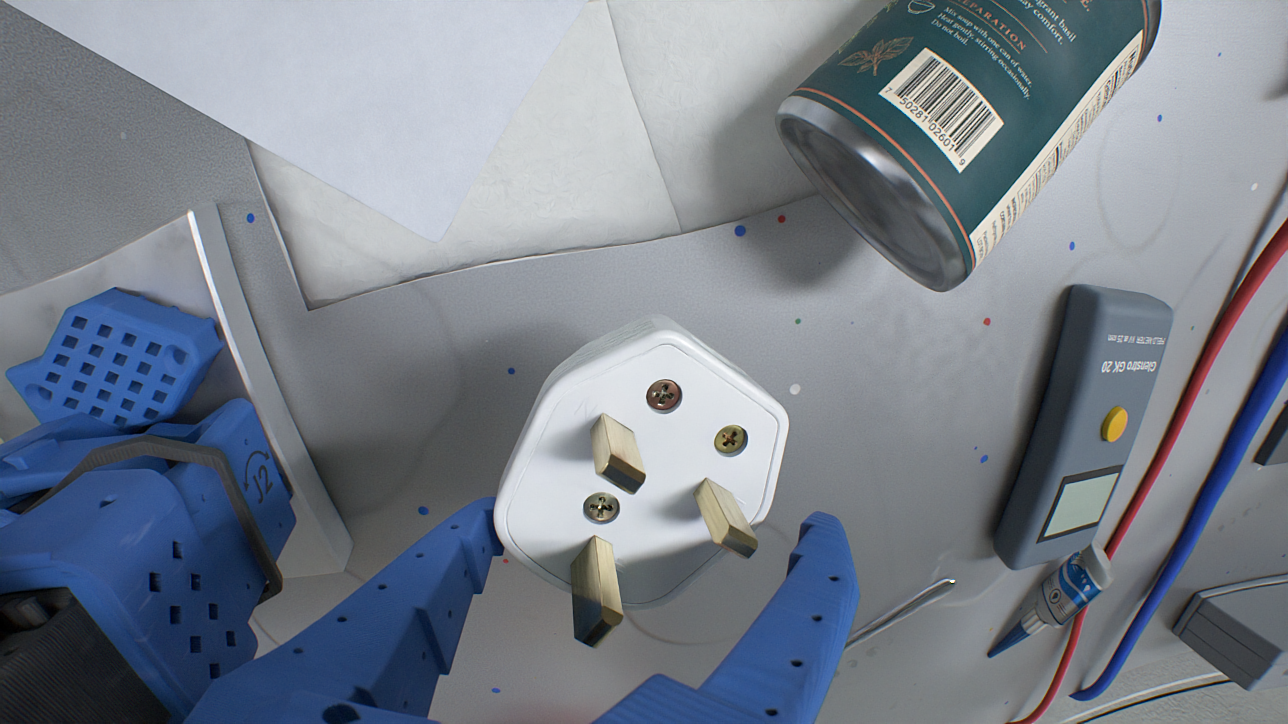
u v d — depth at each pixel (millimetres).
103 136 143
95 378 137
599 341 112
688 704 55
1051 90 109
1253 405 249
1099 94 114
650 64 162
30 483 105
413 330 184
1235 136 188
